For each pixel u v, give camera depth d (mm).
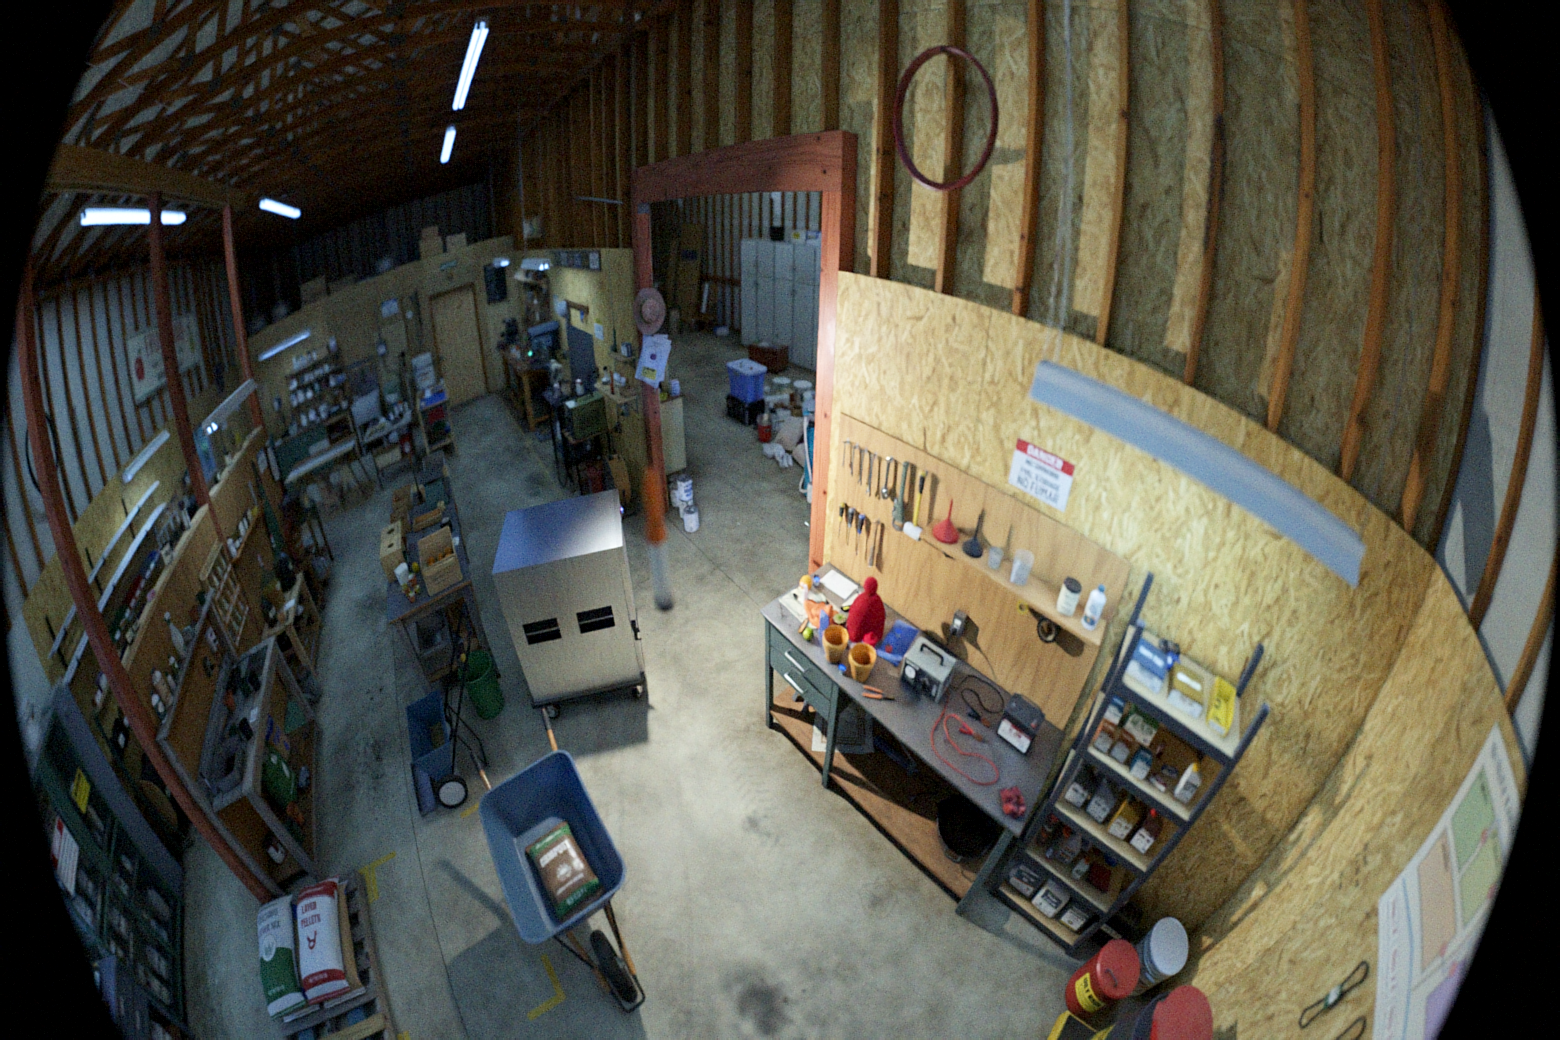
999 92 1576
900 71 1888
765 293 10032
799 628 2672
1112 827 1554
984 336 1920
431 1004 1408
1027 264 1703
